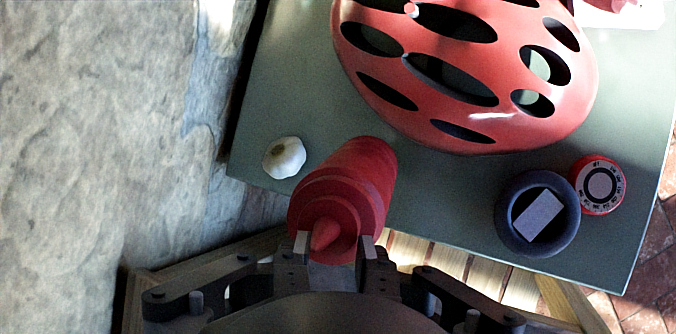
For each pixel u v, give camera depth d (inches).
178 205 19.81
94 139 13.98
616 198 15.82
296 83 20.47
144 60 15.25
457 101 13.93
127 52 14.28
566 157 17.27
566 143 17.26
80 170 13.70
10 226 11.30
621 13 15.06
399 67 14.47
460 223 18.63
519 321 5.71
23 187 11.54
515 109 13.40
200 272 6.67
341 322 3.56
